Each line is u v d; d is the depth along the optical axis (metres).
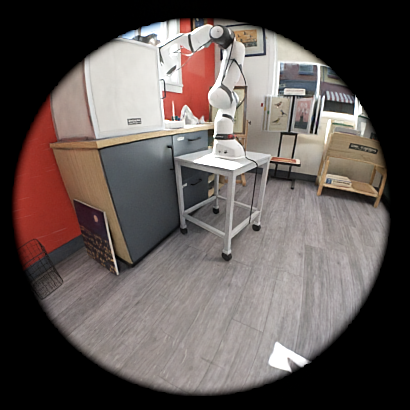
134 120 0.806
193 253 1.171
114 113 0.704
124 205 0.824
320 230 1.349
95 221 0.910
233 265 1.066
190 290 0.915
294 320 0.732
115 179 0.747
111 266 0.994
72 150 0.769
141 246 0.996
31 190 0.853
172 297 0.877
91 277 0.984
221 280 0.968
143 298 0.870
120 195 0.790
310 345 0.613
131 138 0.759
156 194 1.014
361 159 1.599
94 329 0.703
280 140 2.264
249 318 0.762
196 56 1.895
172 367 0.583
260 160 0.989
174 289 0.921
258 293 0.881
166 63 0.913
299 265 1.036
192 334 0.706
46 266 0.996
